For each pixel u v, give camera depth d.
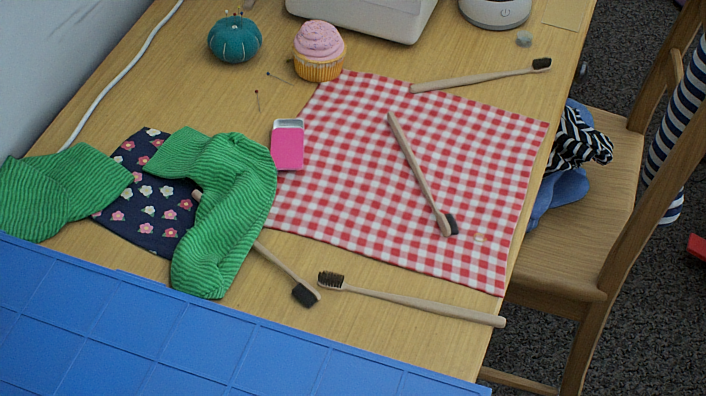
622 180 1.522
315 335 0.894
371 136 1.104
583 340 1.456
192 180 1.045
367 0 1.175
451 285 0.969
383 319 0.938
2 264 0.923
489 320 0.935
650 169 1.339
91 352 0.865
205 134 1.095
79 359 0.859
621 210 1.477
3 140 1.057
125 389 0.842
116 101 1.125
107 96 1.131
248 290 0.953
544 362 1.830
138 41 1.200
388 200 1.038
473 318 0.937
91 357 0.861
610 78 2.399
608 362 1.834
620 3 2.618
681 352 1.855
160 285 0.920
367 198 1.039
